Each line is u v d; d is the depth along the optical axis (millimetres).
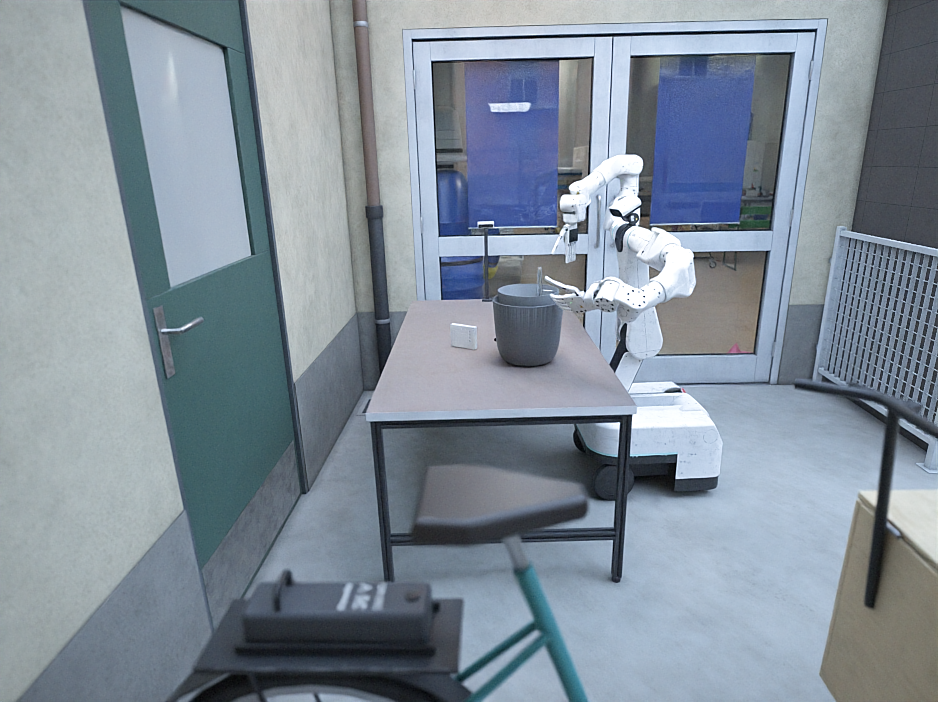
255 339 2249
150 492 1514
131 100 1484
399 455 3124
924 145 2995
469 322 2958
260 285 2306
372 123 3408
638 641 1883
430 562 2282
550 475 2890
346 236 3619
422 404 1971
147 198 1550
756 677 1739
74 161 1251
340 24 3336
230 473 2017
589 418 1950
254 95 2235
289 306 2582
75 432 1243
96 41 1351
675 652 1836
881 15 3265
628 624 1953
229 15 2055
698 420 2565
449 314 3122
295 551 2364
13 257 1086
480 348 2545
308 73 2897
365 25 3247
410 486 2822
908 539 1084
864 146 3481
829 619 1948
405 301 3831
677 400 2823
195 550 1736
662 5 3274
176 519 1628
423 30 3340
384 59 3389
